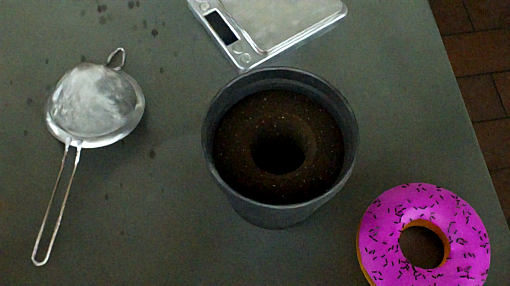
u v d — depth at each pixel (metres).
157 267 0.519
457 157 0.565
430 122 0.580
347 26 0.625
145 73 0.598
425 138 0.573
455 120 0.581
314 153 0.479
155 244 0.527
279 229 0.530
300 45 0.609
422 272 0.489
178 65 0.603
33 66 0.600
